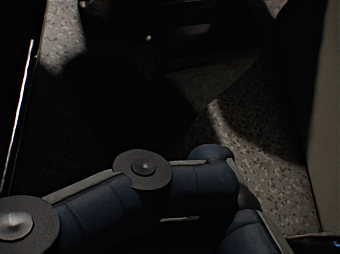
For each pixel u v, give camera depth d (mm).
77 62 266
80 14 288
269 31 355
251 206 112
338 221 250
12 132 347
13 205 81
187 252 114
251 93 309
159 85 155
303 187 280
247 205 112
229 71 173
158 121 191
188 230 115
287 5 344
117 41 287
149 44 297
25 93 370
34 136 229
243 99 303
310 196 278
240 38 161
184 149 261
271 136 294
